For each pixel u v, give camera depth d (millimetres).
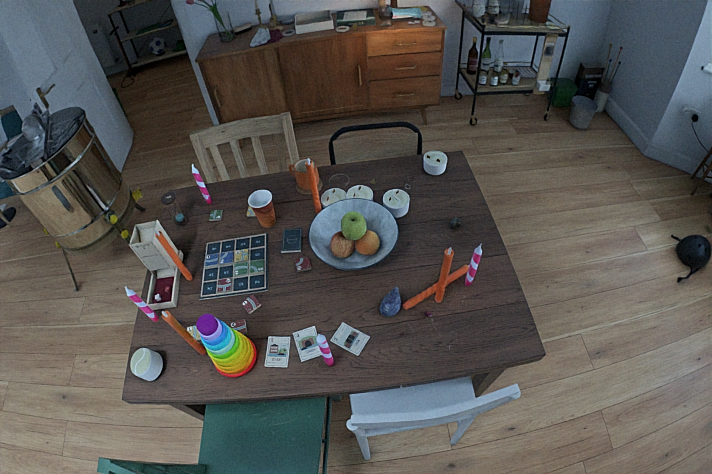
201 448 1068
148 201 2512
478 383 1225
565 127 2686
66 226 1561
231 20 2372
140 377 916
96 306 1973
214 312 1072
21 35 1550
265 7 2335
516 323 973
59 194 1439
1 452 1359
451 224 1197
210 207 1353
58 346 1805
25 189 1338
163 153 2867
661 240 1933
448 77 2912
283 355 975
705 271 1747
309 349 981
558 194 2241
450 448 1403
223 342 838
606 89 2620
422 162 1411
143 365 907
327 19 2328
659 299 1692
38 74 1752
